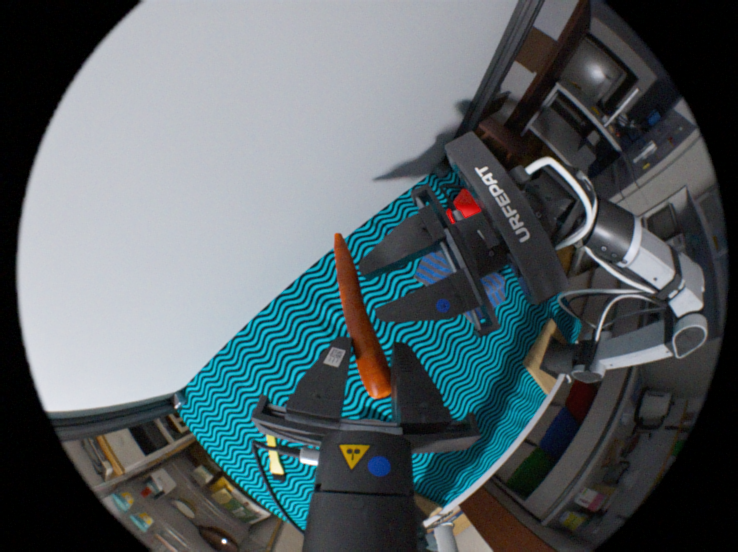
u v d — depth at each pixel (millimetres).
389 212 475
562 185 132
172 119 67
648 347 121
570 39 523
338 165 239
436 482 321
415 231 195
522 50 886
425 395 139
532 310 443
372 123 214
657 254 80
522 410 376
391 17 93
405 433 120
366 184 330
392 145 284
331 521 51
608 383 492
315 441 110
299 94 124
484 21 122
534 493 383
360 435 95
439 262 445
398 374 156
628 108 910
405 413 118
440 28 121
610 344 222
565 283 93
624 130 1255
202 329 262
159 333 178
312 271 427
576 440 441
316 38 86
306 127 158
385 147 277
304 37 81
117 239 79
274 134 141
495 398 383
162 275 141
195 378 340
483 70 234
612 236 116
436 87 220
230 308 294
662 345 91
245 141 126
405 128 267
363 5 73
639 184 619
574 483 268
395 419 128
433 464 335
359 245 449
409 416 116
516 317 435
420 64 165
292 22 65
